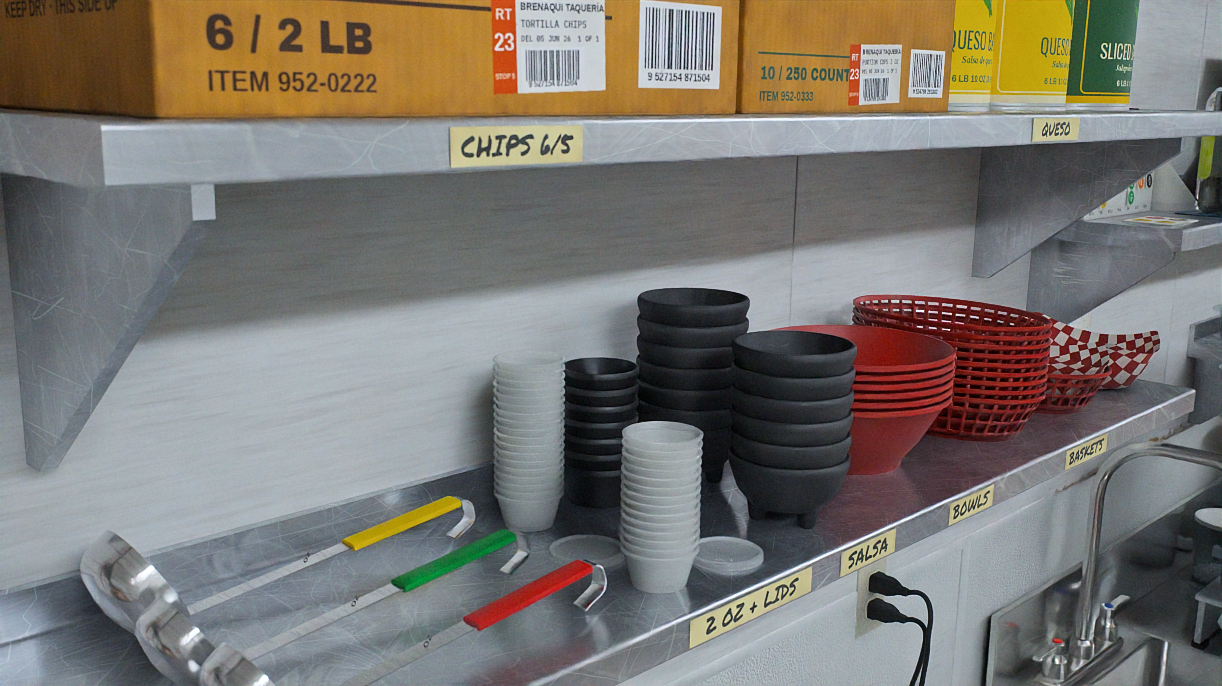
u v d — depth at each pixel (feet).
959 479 3.910
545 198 3.645
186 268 2.867
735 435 3.428
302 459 3.180
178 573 2.943
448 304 3.445
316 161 1.970
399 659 2.519
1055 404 4.748
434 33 2.134
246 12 1.878
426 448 3.471
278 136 1.914
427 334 3.408
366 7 2.028
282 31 1.926
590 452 3.530
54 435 2.524
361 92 2.047
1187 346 7.798
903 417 3.772
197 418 2.949
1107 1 4.430
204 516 3.004
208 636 2.722
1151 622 7.280
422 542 3.300
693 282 4.197
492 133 2.217
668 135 2.559
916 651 5.797
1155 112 4.395
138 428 2.845
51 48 2.055
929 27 3.379
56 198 2.338
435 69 2.147
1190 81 7.125
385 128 2.054
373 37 2.047
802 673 5.097
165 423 2.892
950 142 3.389
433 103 2.156
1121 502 7.395
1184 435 8.013
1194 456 6.065
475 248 3.483
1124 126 4.209
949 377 3.868
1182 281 7.552
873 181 4.898
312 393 3.170
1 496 2.647
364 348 3.264
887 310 4.819
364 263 3.221
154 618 2.391
